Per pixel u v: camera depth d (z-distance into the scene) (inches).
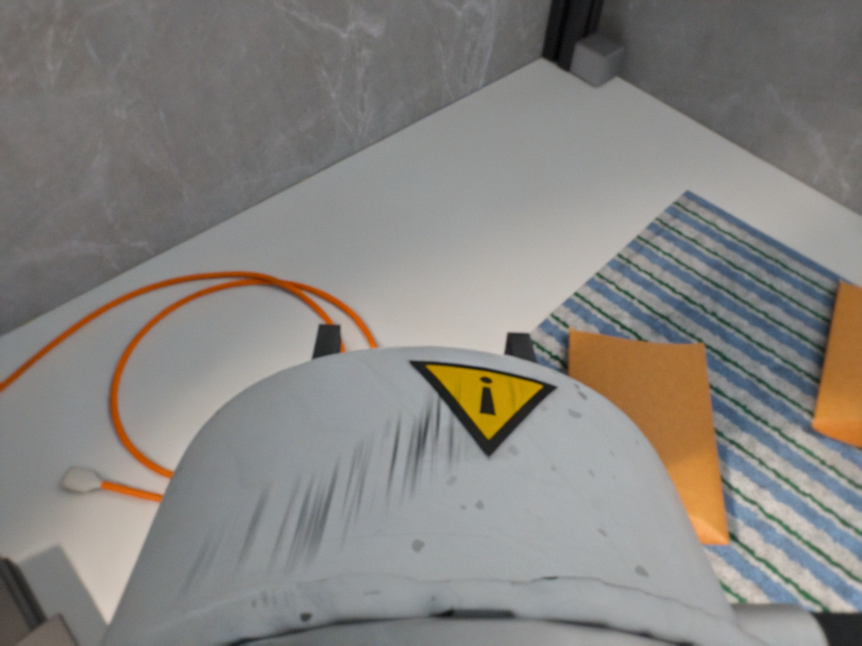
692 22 25.53
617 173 25.38
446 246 22.67
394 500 2.70
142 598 2.69
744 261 22.67
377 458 2.92
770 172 25.84
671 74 27.34
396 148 25.65
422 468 2.86
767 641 3.21
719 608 2.81
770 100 24.87
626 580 2.56
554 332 20.48
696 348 19.53
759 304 21.55
